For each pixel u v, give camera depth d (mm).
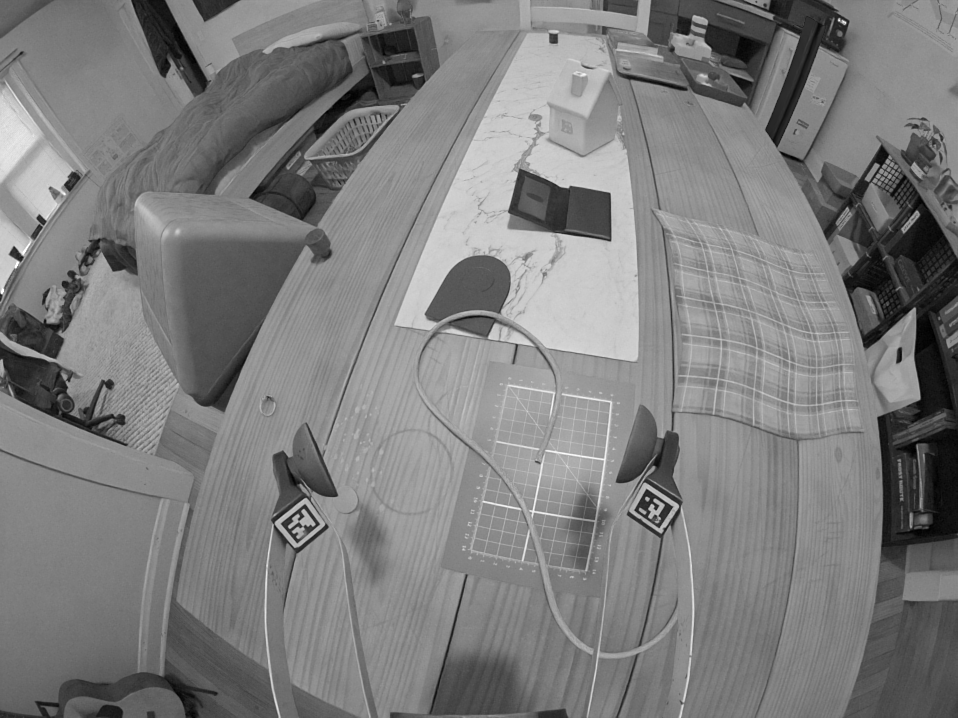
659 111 499
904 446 630
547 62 631
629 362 300
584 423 278
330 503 273
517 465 269
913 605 400
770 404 260
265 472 289
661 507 120
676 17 1124
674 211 378
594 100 361
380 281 372
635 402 283
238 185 1353
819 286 306
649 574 219
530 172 398
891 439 688
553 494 256
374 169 478
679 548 106
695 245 348
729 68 1318
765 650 163
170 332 397
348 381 326
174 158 1088
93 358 1460
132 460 766
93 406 1141
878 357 654
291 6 1650
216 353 460
